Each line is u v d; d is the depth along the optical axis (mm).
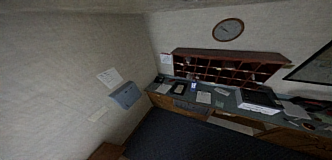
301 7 735
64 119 763
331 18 723
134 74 1386
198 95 1522
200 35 1163
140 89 1628
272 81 1267
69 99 758
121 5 448
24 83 546
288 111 1178
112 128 1271
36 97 600
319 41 836
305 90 1197
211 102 1390
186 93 1582
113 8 535
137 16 1157
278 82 1247
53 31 592
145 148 1574
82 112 873
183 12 1047
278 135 1251
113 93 1095
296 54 962
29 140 622
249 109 1220
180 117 2024
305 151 1302
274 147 1490
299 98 1105
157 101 1926
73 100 785
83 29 723
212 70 1360
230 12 906
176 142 1624
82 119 890
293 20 800
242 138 1621
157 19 1209
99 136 1114
